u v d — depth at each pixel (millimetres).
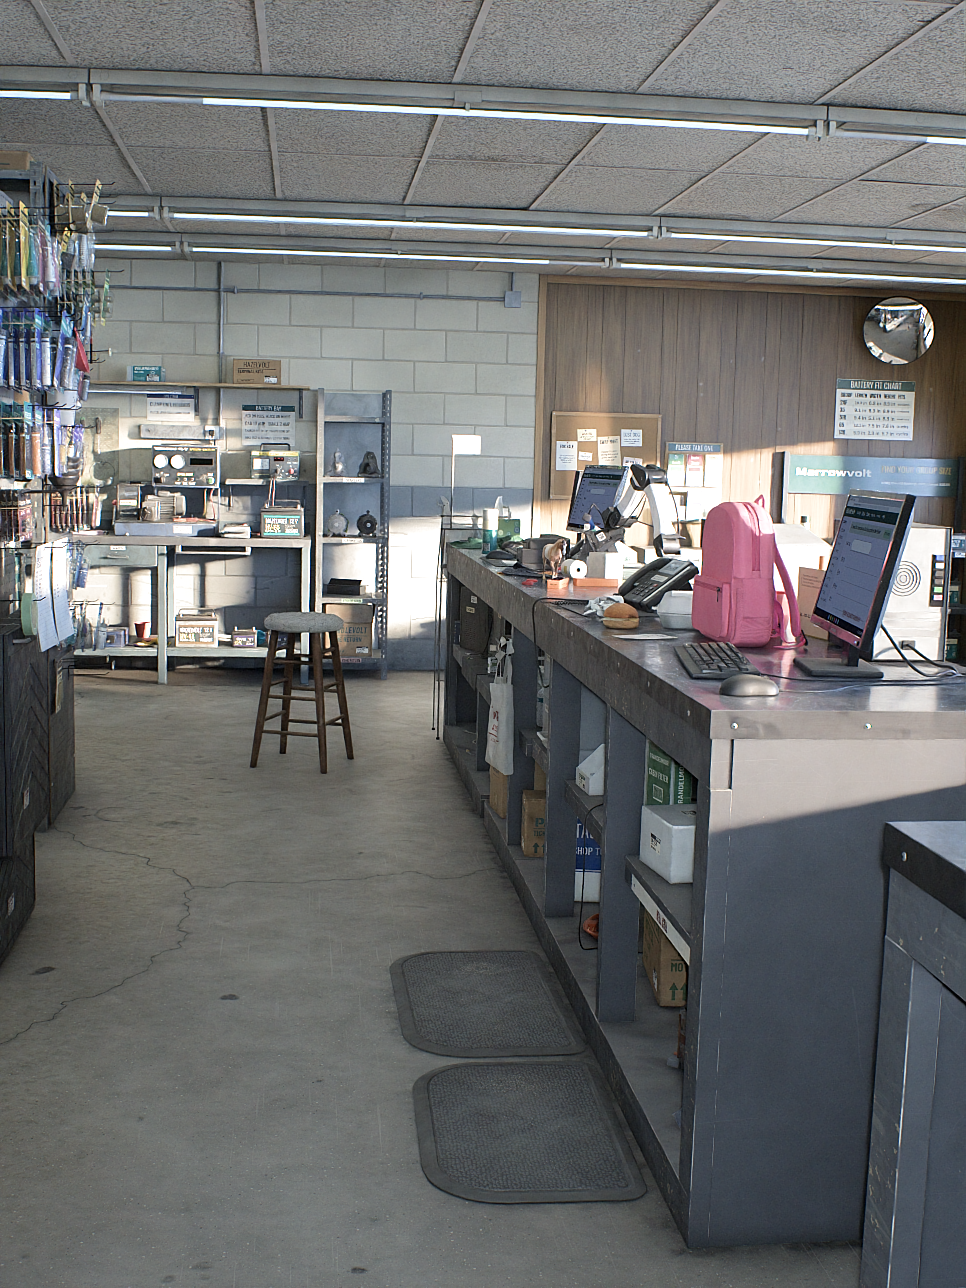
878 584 2858
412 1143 3119
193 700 8630
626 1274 2624
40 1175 2926
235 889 4917
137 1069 3454
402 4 4010
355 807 6109
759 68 4566
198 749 7215
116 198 7107
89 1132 3122
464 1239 2733
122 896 4803
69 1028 3688
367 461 9529
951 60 4394
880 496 3027
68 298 5522
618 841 3517
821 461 10192
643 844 3457
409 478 9924
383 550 9495
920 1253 1855
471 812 6073
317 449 9369
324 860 5299
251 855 5339
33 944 4309
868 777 2637
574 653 3932
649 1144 3027
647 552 9754
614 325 9945
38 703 4343
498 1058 3579
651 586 4298
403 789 6462
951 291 10148
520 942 4450
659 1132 2983
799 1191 2726
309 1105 3290
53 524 5570
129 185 6883
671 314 9977
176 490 9765
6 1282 2536
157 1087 3359
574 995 3884
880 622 2882
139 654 9164
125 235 8298
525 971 4165
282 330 9710
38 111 5371
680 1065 3294
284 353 9730
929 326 9872
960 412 10286
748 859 2632
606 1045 3464
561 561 5720
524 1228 2778
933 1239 1855
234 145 5936
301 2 4010
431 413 9886
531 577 5392
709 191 6703
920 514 10346
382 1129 3181
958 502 10317
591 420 9996
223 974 4109
